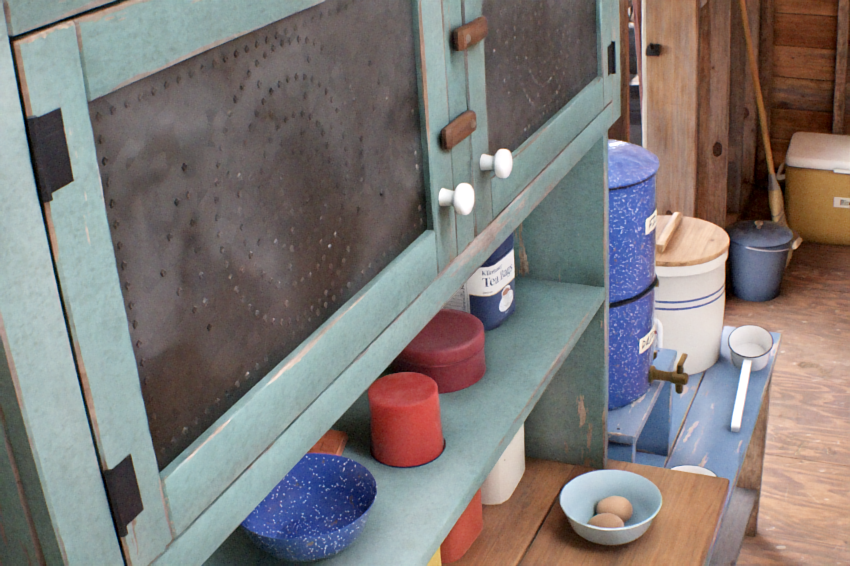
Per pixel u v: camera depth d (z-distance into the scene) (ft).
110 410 2.014
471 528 5.403
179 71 2.127
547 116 4.215
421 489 4.032
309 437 2.741
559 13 4.216
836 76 16.159
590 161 5.224
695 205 12.709
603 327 5.562
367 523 3.866
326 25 2.623
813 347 12.651
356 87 2.800
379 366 3.062
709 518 5.457
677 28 11.849
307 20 2.541
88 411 1.969
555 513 5.608
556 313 5.240
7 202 1.716
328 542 3.527
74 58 1.811
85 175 1.878
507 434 4.340
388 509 3.934
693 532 5.368
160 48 2.024
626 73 9.173
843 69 16.070
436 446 4.198
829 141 15.432
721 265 8.226
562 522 5.535
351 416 4.528
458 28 3.231
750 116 16.786
